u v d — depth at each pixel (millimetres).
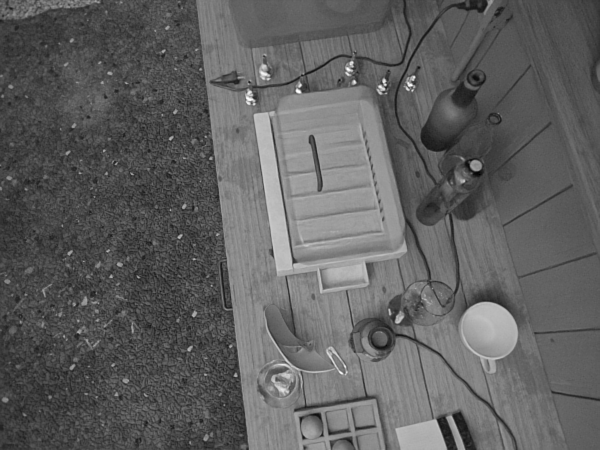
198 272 1849
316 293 965
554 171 797
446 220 1008
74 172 1975
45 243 1888
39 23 2191
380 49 1131
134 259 1866
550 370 903
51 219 1917
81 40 2162
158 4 2216
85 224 1909
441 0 1144
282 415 899
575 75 469
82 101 2071
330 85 1104
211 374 1740
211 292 1826
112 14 2202
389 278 973
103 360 1757
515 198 937
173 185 1955
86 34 2171
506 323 905
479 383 913
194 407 1708
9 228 1907
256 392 912
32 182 1956
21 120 2047
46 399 1720
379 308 956
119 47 2150
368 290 966
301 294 965
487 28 874
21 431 1689
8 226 1910
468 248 990
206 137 2017
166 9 2208
